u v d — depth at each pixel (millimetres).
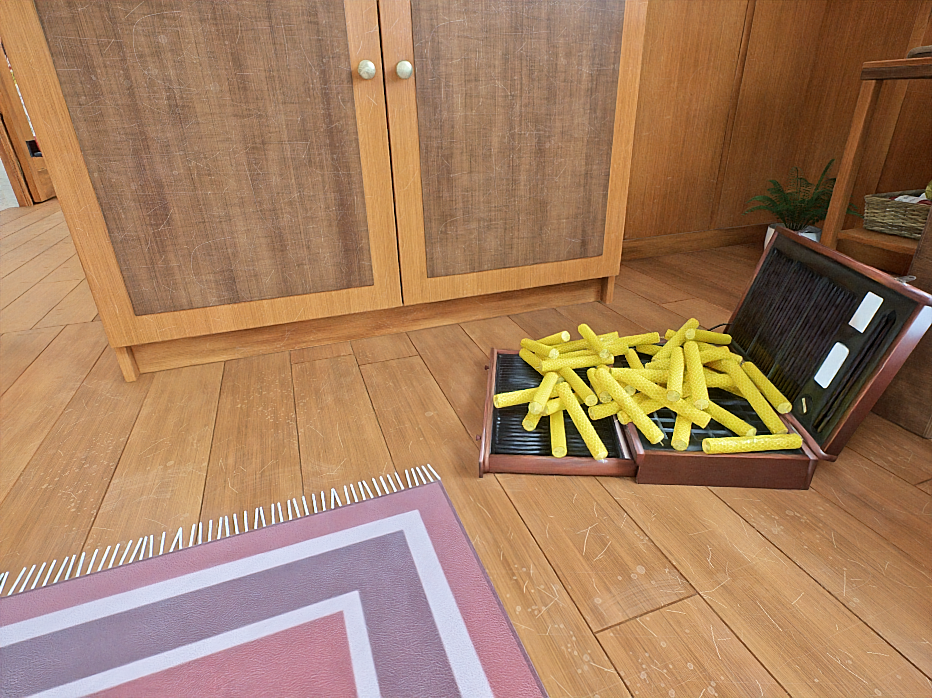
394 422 891
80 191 876
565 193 1189
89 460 812
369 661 504
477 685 481
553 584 585
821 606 553
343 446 831
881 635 522
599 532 654
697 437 756
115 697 478
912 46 1445
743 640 520
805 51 1690
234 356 1127
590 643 521
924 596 561
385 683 485
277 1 864
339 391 992
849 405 665
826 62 1675
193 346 1089
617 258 1316
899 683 479
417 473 767
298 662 505
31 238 2271
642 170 1655
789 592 569
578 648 516
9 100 2962
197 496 731
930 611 545
